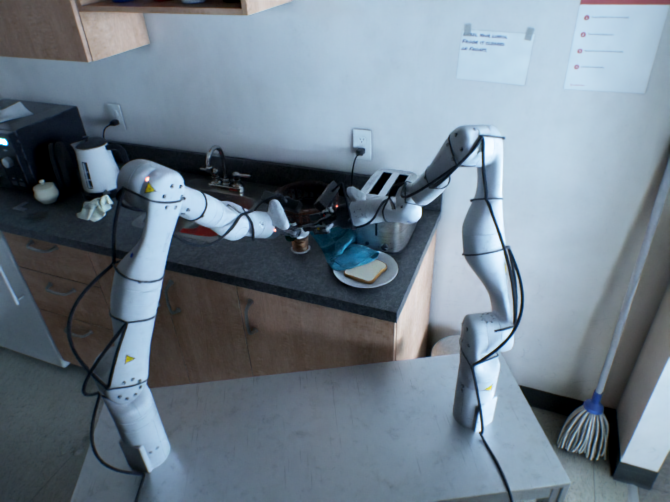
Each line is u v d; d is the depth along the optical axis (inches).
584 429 74.79
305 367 67.56
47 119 82.01
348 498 43.59
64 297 81.55
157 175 35.33
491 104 62.73
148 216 35.65
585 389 80.49
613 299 70.43
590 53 55.80
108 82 84.03
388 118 68.81
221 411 51.91
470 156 41.46
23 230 73.02
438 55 62.02
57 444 83.21
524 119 62.19
